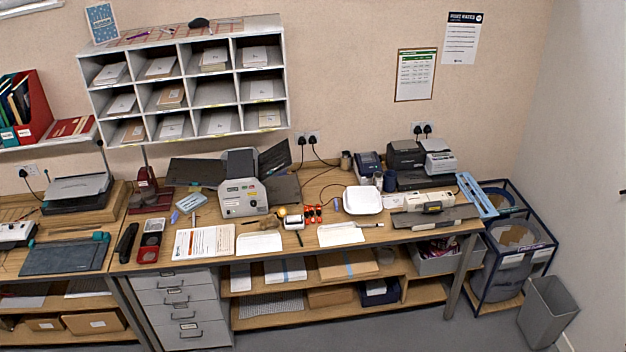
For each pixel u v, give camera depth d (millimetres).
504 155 2674
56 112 2080
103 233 2028
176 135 1956
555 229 2332
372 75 2217
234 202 2091
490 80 2321
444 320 2566
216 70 1792
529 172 2561
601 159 1885
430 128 2433
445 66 2235
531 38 2186
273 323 2399
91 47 1714
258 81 2062
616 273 1826
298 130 2362
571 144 2112
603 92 1809
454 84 2310
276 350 2454
